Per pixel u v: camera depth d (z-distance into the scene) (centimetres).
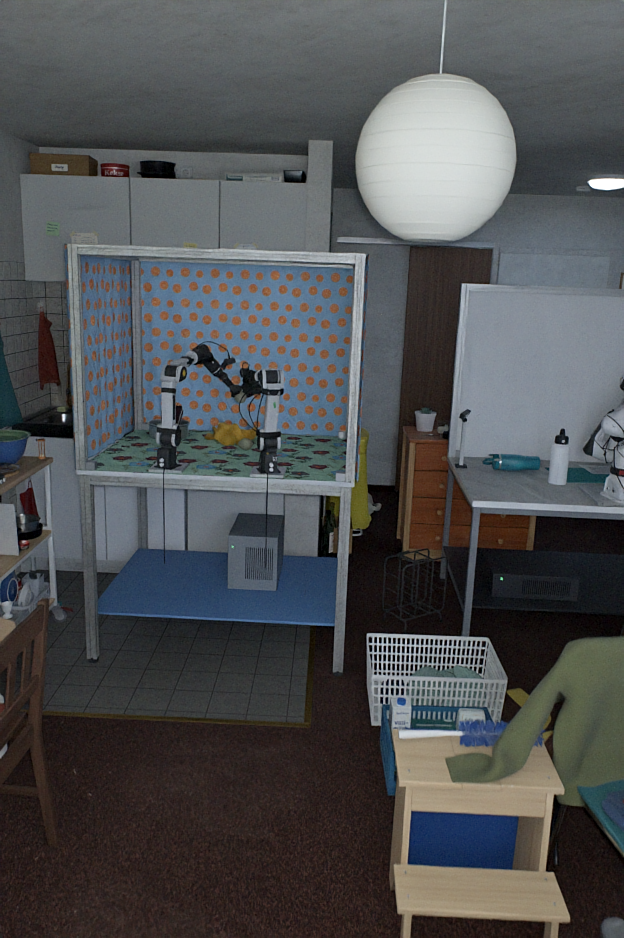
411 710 287.8
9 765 209.8
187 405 413.8
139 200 425.0
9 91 314.1
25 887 218.8
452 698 301.5
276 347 404.3
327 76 274.2
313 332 401.9
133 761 277.5
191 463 342.5
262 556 371.5
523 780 194.9
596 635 392.8
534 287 414.4
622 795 192.2
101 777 268.0
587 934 209.6
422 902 186.9
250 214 425.0
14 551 334.5
